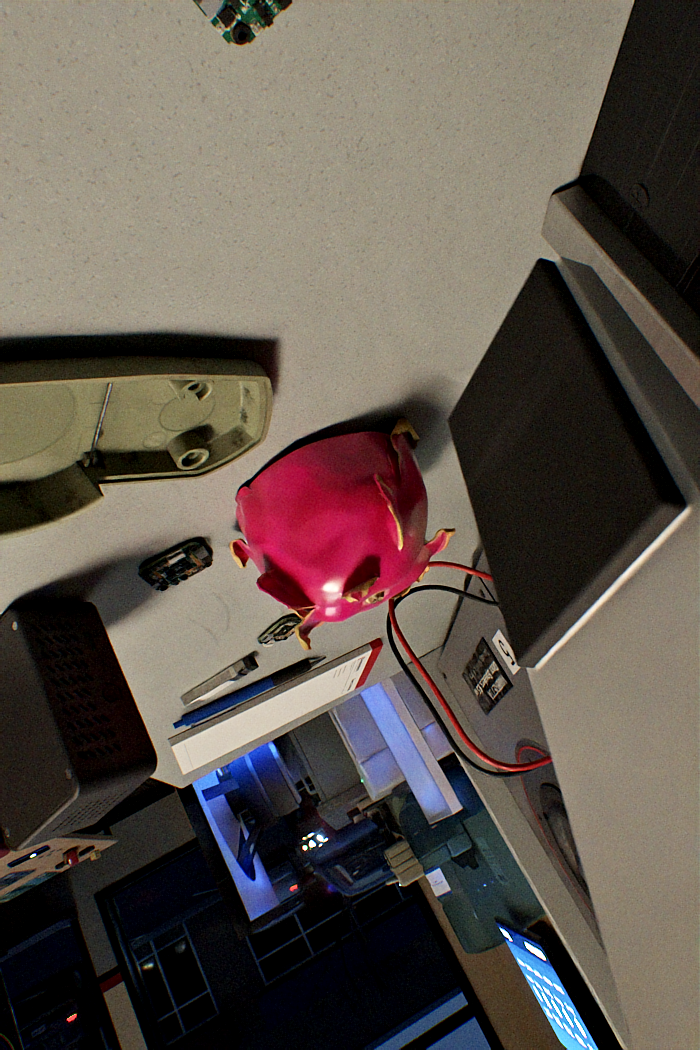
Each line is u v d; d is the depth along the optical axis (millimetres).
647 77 224
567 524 58
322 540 328
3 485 253
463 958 4699
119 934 4796
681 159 226
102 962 4686
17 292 197
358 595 320
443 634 871
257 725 747
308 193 217
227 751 782
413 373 334
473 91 216
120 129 173
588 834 53
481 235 274
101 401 243
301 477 328
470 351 343
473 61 207
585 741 55
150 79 167
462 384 366
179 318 234
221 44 168
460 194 250
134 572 362
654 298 252
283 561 335
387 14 182
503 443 70
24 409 229
